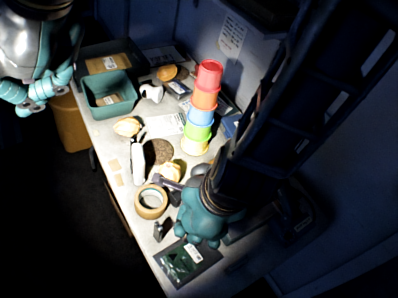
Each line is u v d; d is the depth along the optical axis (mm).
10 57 253
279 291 1383
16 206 1485
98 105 1070
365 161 770
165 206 820
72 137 1707
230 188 343
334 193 915
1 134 1777
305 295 1177
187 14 1365
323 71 203
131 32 2292
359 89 205
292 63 201
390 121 661
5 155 1683
